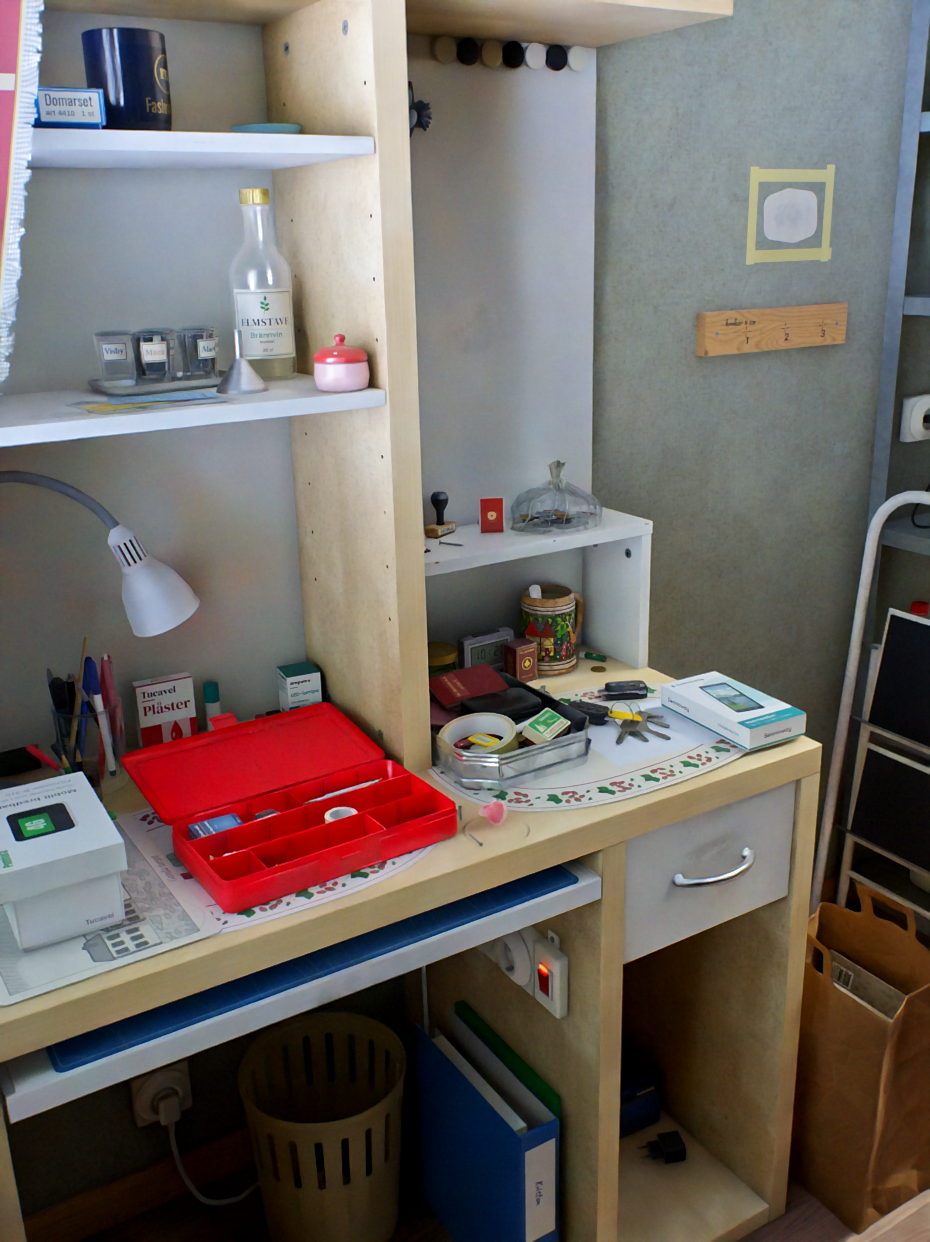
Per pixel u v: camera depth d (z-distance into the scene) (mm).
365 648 1438
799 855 1502
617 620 1757
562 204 1624
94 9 1249
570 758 1412
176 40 1321
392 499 1302
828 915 1834
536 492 1728
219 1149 1778
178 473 1451
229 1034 1100
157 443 1427
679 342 1866
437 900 1198
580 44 1561
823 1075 1652
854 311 2059
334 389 1252
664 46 1708
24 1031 992
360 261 1263
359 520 1385
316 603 1546
